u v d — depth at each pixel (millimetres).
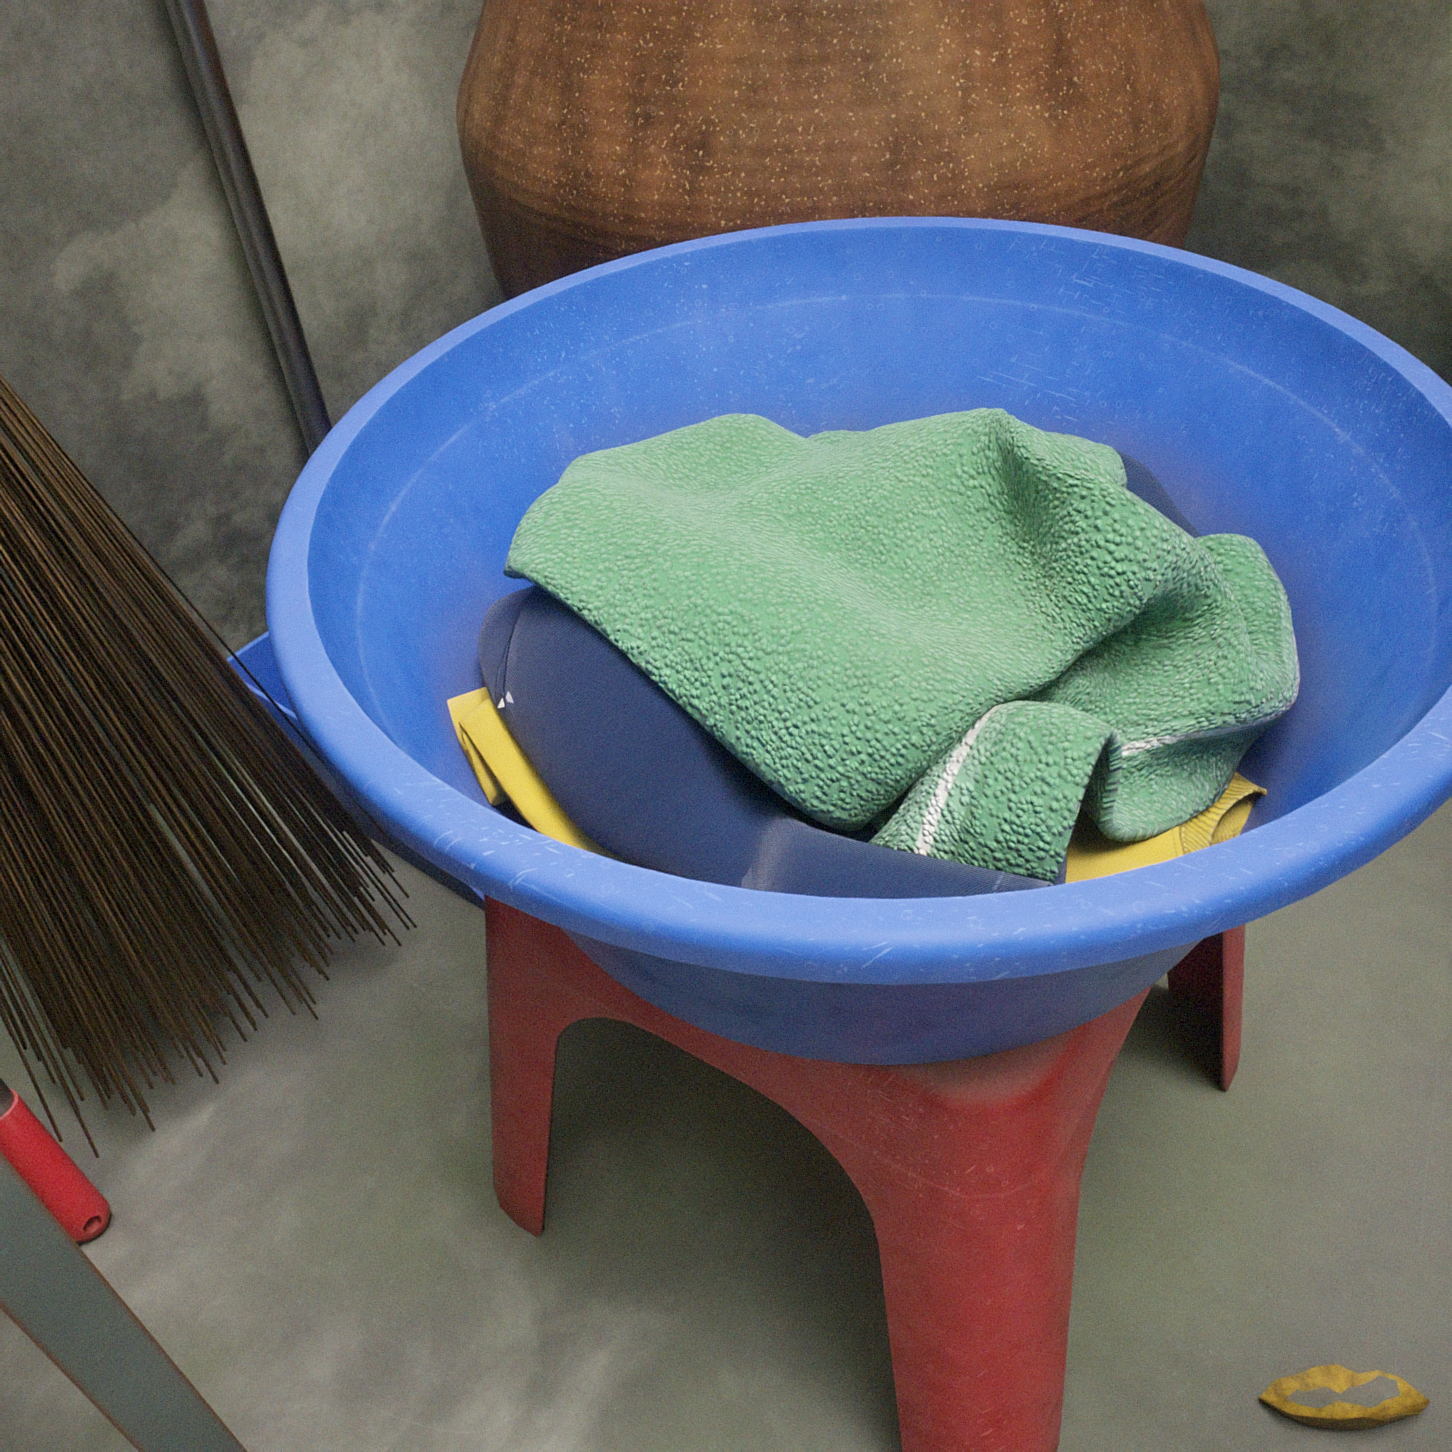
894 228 603
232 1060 791
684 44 654
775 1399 632
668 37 657
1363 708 448
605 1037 784
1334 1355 628
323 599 445
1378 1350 629
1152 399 579
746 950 326
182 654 681
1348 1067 735
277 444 920
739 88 651
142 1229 718
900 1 634
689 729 466
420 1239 702
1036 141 661
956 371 621
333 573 464
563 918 343
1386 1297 646
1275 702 478
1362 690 457
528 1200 681
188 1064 791
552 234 727
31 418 612
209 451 881
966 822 434
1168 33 702
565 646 479
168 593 678
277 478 931
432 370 543
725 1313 663
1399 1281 651
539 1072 604
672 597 466
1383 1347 629
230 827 785
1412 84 860
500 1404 640
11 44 698
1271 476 538
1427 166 882
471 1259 693
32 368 770
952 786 440
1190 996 768
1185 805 487
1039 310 597
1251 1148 705
